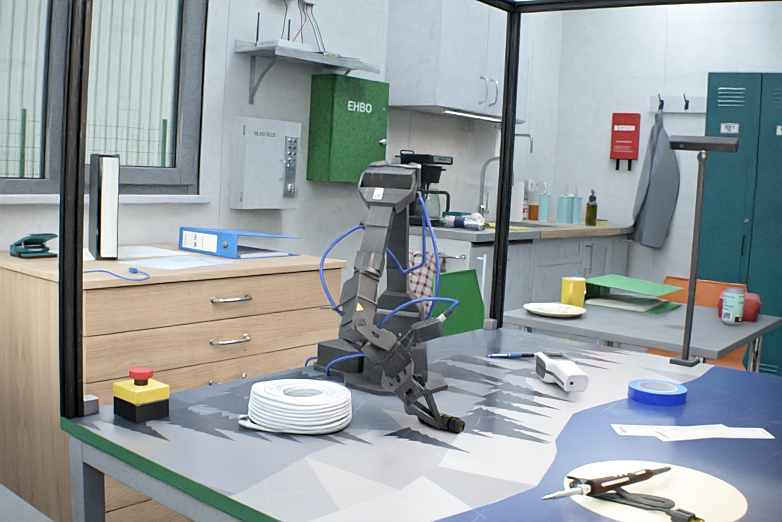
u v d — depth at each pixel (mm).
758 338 2670
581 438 1336
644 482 1138
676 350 2148
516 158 4937
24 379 2251
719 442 1330
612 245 4781
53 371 2132
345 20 3646
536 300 4107
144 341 2156
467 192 4559
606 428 1396
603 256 4714
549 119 5213
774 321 2599
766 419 1473
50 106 2612
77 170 1251
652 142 4753
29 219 2581
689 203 4758
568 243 4321
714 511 1032
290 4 3375
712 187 4177
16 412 2301
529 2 2174
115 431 1239
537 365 1736
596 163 5132
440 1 3673
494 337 2172
